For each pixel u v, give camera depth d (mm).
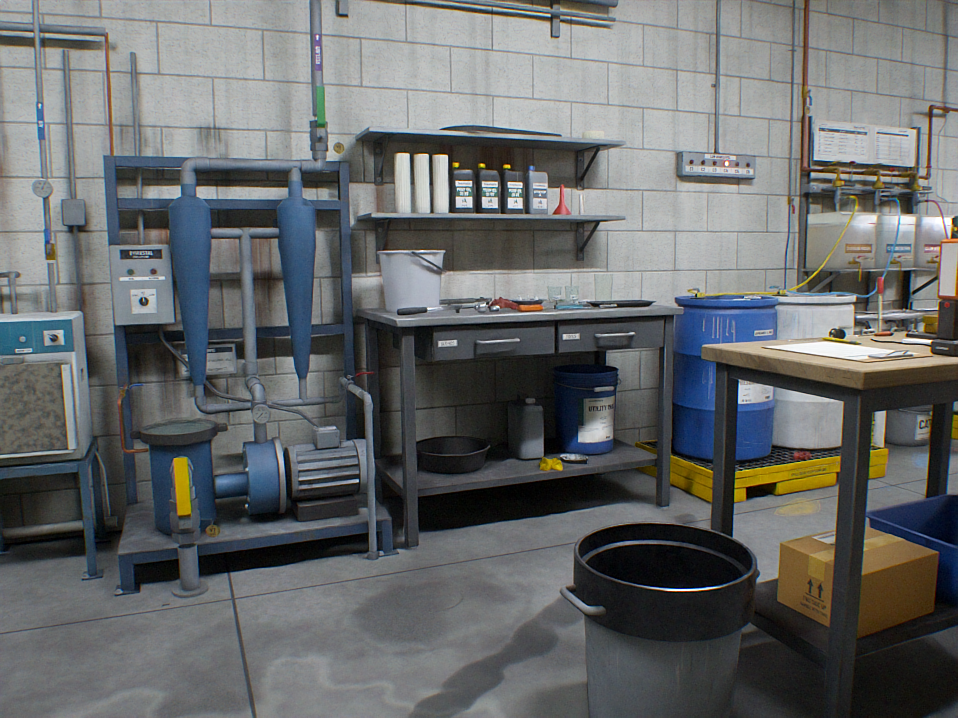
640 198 3785
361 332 3333
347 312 3209
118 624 2259
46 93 2772
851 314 3614
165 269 2820
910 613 1810
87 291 2905
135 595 2461
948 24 4469
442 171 3219
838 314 3558
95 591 2489
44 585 2531
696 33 3800
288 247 2922
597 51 3604
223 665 2030
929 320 2087
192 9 2926
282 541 2661
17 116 2745
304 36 3097
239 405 2966
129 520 2779
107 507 2968
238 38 3003
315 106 2938
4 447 2446
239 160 2858
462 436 3350
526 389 3669
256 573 2642
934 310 4170
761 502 3340
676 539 1876
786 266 4189
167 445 2547
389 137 3123
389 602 2413
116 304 2770
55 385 2484
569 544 2889
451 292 3468
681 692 1556
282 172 3129
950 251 1694
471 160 3431
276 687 1924
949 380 1664
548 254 3630
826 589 1793
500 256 3538
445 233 3425
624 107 3693
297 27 3083
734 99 3932
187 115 2967
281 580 2584
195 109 2975
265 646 2134
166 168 2961
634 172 3756
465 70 3372
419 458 3136
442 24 3308
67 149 2821
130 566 2478
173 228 2775
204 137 3000
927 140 4503
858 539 1600
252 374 2960
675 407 3632
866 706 1793
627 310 3048
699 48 3817
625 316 3050
